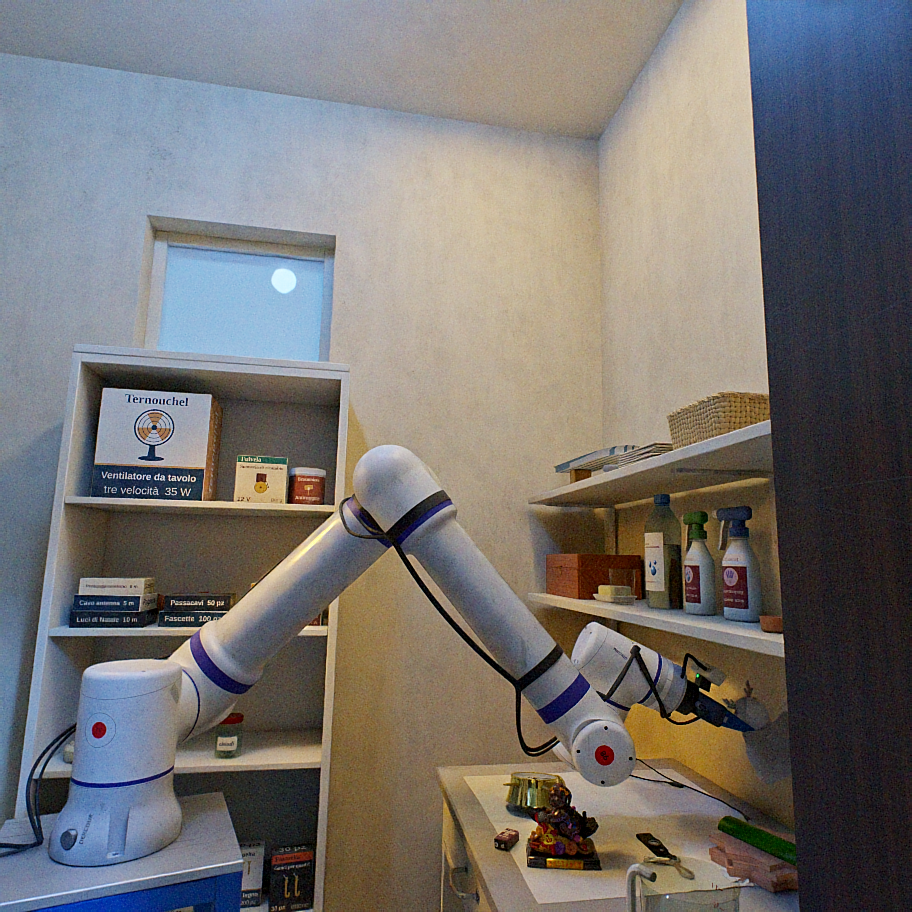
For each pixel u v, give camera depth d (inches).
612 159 87.70
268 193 82.76
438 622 78.29
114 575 71.70
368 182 85.60
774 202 11.10
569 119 88.97
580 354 87.50
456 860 51.35
